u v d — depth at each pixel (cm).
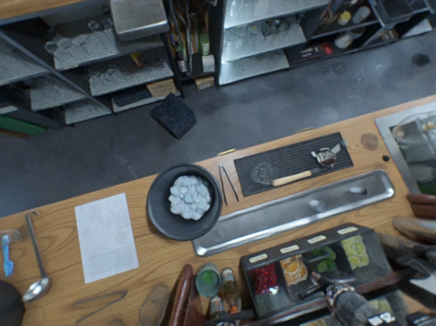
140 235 57.9
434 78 181.1
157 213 42.2
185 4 114.4
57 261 56.4
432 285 43.6
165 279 55.5
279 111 173.5
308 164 62.4
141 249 57.1
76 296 54.5
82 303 54.2
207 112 172.9
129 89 165.7
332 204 59.6
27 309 53.8
